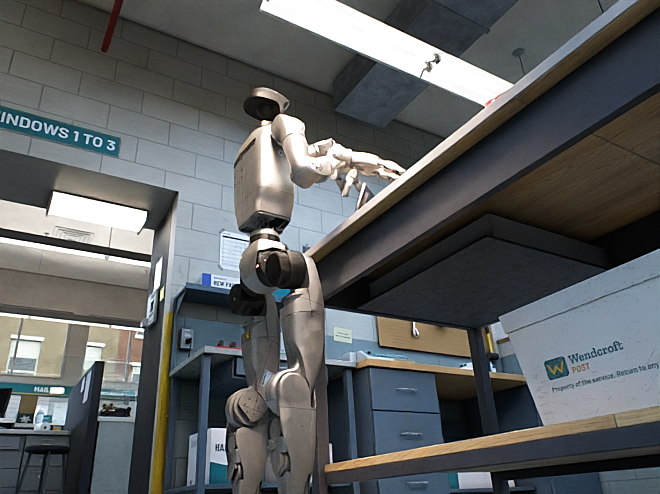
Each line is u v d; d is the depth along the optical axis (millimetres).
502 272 1577
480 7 3594
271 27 4115
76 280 11029
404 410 3038
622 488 3542
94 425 4468
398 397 3052
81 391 5065
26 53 3468
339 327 3871
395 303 1775
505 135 1148
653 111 1149
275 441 1180
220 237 3663
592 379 1110
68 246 6543
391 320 4116
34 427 5268
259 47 4286
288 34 4182
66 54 3614
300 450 1172
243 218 1539
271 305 1539
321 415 1583
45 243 6419
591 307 1121
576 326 1149
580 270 1590
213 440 2676
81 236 9344
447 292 1705
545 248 1506
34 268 10491
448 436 3941
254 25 4091
